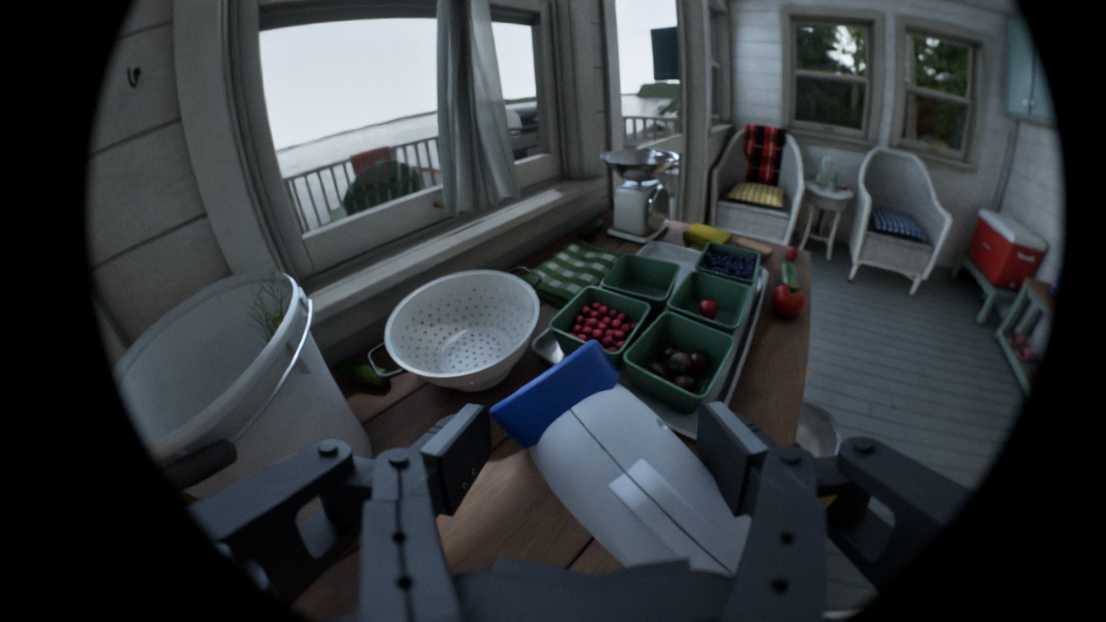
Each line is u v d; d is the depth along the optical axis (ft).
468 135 1.606
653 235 2.510
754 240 2.358
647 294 1.821
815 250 6.513
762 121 7.270
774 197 6.197
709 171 6.836
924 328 3.131
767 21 6.094
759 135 7.112
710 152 6.647
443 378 0.956
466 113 1.566
